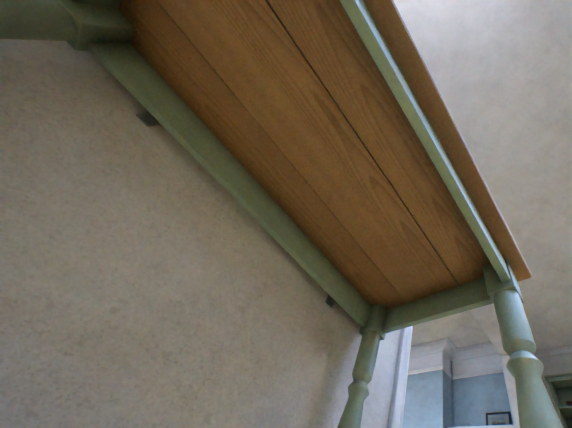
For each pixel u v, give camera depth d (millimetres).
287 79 550
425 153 577
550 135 2037
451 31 1804
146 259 513
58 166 461
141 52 584
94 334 419
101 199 492
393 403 925
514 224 2537
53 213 434
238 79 572
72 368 388
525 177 2260
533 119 2000
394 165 609
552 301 2987
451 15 1756
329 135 601
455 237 687
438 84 2001
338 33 484
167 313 507
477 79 1930
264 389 599
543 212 2405
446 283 789
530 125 2027
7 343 352
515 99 1951
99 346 418
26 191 419
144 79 570
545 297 2975
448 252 721
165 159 618
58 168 460
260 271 709
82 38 495
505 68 1857
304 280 826
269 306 691
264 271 720
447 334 4038
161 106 578
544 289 2913
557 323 3167
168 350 486
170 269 540
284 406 621
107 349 424
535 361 472
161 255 536
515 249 669
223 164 652
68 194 458
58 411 364
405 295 860
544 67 1808
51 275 406
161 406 450
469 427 3215
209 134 653
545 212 2401
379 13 455
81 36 491
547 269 2753
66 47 542
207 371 523
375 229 729
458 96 2018
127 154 557
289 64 533
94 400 393
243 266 675
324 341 796
